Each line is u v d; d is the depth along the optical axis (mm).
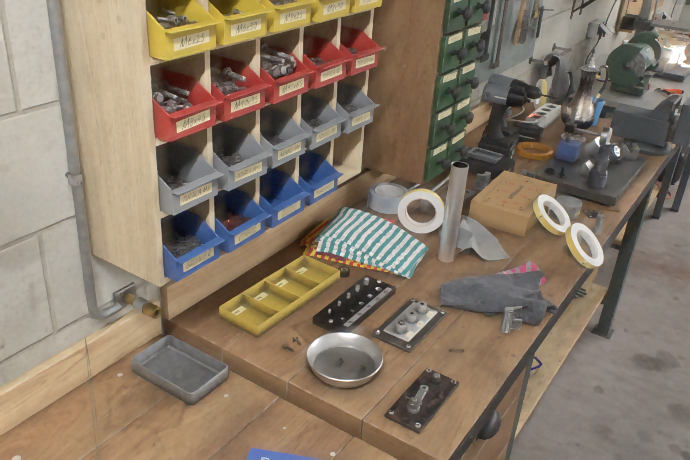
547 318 1528
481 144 2327
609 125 2700
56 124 1090
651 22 3558
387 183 1992
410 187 2058
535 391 2376
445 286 1584
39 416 1211
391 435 1196
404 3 1699
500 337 1457
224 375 1307
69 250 1190
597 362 2858
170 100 1070
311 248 1718
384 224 1739
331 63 1310
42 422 1199
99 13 989
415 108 1789
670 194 4376
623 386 2735
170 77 1122
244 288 1561
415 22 1702
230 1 1153
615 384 2743
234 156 1223
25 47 1007
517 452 2396
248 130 1246
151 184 1066
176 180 1177
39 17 1010
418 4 1680
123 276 1317
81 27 1022
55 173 1117
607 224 1949
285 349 1380
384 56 1784
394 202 1907
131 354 1370
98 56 1025
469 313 1527
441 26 1670
